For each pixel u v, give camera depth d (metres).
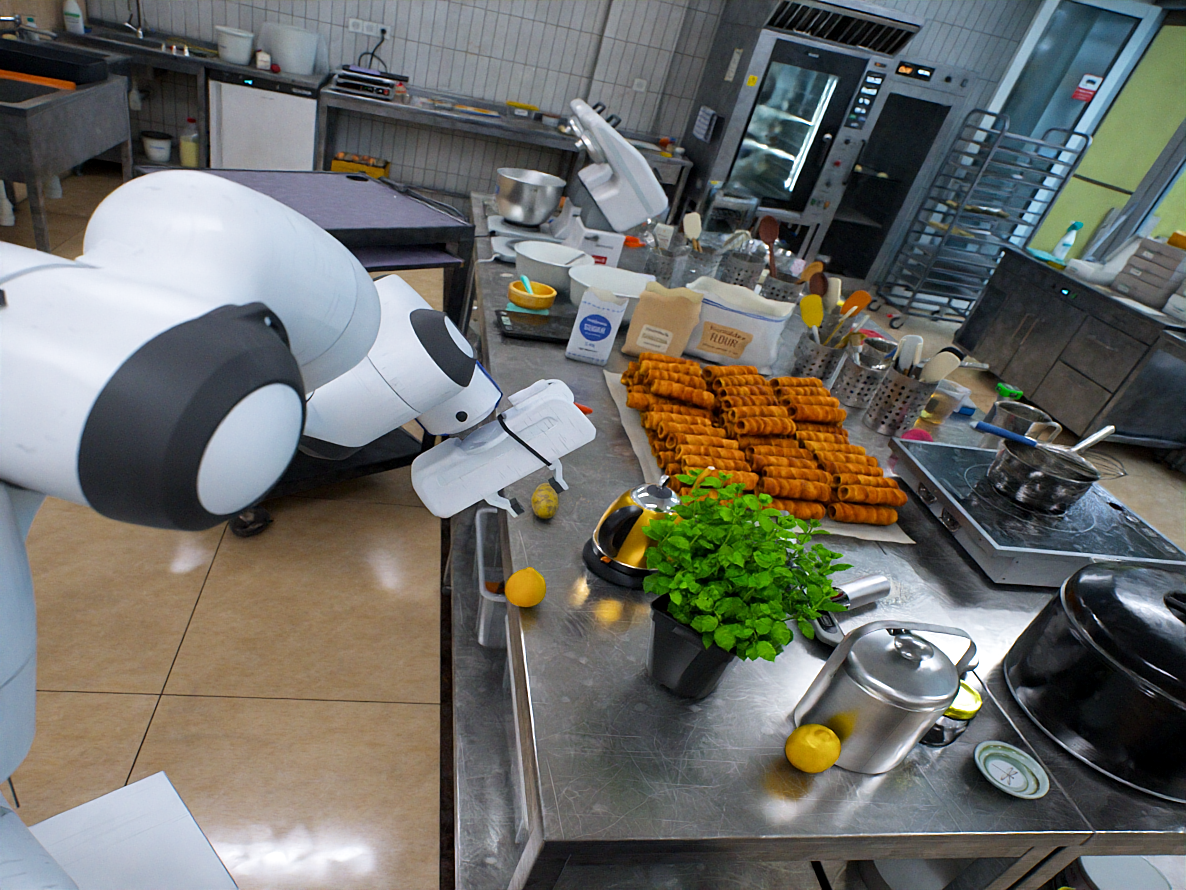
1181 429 4.367
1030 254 4.908
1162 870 2.008
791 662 1.203
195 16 5.126
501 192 2.830
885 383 2.000
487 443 0.844
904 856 1.035
